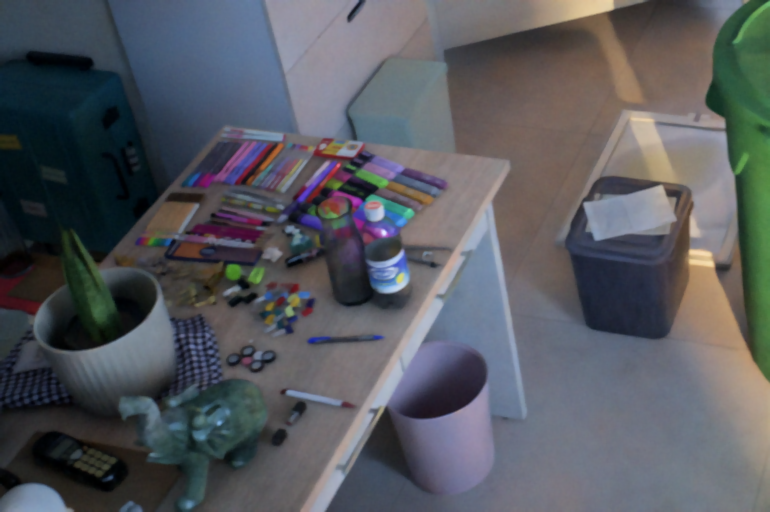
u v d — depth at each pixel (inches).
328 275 101.07
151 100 143.78
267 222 106.73
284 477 85.45
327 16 143.52
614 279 130.95
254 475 85.73
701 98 169.22
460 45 174.24
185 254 103.47
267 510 83.39
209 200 109.55
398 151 113.46
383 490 121.55
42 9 141.54
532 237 149.16
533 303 140.44
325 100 144.95
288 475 85.56
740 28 117.49
